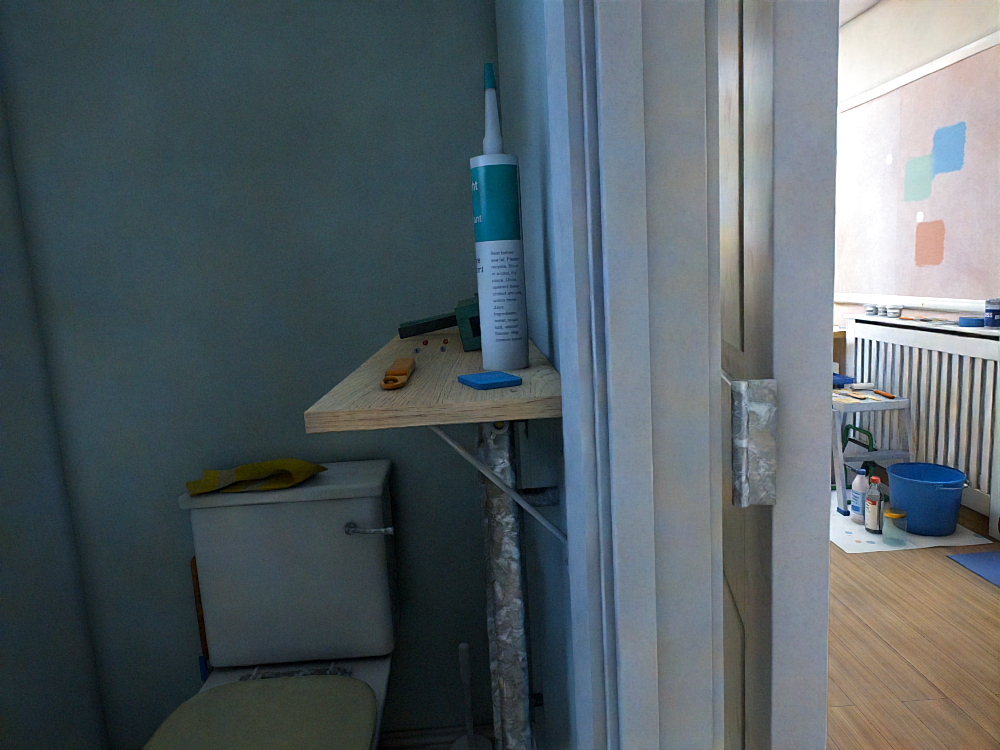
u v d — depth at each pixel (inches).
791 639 19.41
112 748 61.66
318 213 54.98
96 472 57.70
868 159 143.51
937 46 121.34
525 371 26.31
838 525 114.01
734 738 27.61
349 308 56.23
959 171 117.26
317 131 54.00
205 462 57.85
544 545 38.39
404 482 58.66
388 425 20.93
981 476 107.82
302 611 52.72
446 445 58.27
